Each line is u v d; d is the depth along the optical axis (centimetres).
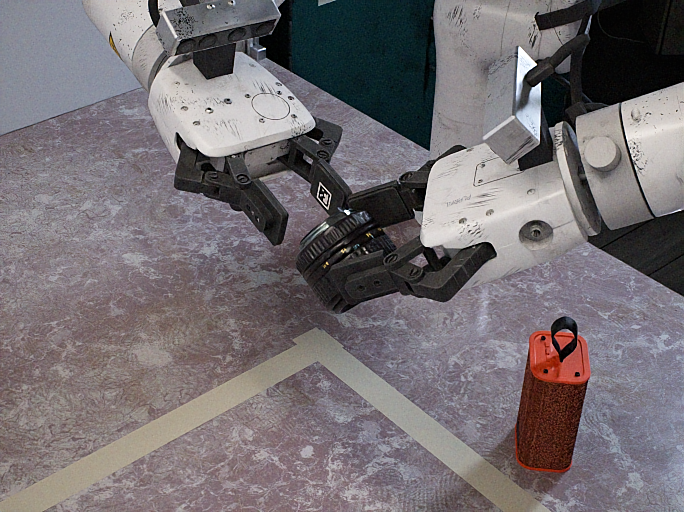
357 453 110.9
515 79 68.9
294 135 85.1
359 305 129.4
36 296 129.2
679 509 106.3
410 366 121.3
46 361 120.4
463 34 126.1
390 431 113.4
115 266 134.1
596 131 69.0
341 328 126.1
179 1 90.6
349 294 74.7
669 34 353.2
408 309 129.1
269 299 129.9
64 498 105.3
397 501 106.1
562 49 68.5
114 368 119.8
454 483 108.1
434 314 128.5
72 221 141.3
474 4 124.9
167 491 106.3
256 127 83.9
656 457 111.6
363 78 239.2
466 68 128.6
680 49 356.3
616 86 347.3
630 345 125.1
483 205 70.9
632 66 358.4
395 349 123.4
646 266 273.3
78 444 110.9
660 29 352.9
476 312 129.0
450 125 133.5
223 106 84.5
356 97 240.5
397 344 124.1
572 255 138.4
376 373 120.3
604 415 116.1
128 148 155.7
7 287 130.4
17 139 156.8
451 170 76.1
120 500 105.3
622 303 131.0
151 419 113.9
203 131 82.5
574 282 134.0
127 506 104.8
